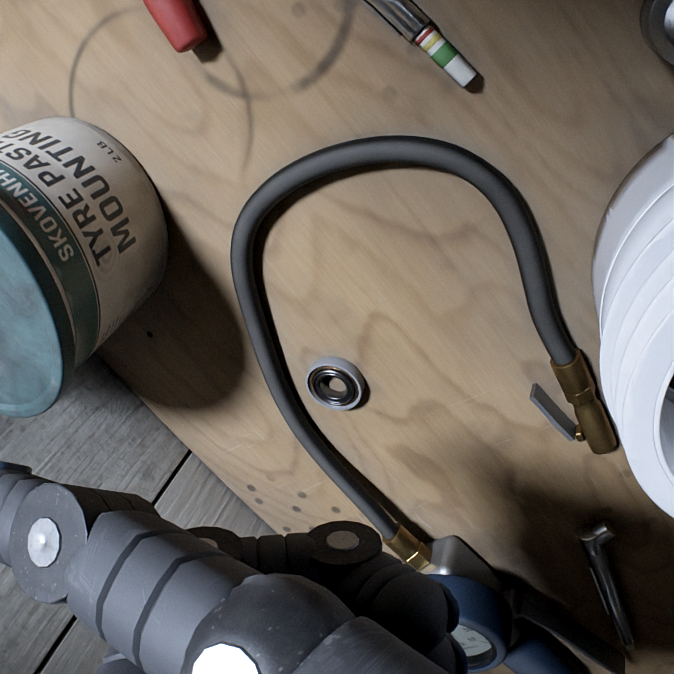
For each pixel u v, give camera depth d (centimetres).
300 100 23.4
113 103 26.1
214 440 37.2
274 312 29.9
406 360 29.0
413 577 13.1
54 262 21.7
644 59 18.5
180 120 25.6
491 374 27.8
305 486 36.8
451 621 12.8
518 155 21.9
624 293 16.0
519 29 19.4
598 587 32.7
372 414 31.6
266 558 13.8
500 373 27.7
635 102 19.4
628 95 19.4
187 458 38.8
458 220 24.2
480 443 30.4
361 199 25.1
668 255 14.2
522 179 22.4
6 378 24.8
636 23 17.9
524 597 34.4
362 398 31.2
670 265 14.2
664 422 17.5
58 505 10.4
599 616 35.6
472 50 20.3
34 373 23.8
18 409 25.6
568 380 24.9
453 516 34.2
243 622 8.1
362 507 33.2
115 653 10.5
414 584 12.8
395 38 20.9
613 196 21.4
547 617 34.0
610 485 29.2
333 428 33.2
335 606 9.0
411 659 8.1
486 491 32.2
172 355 34.1
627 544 31.2
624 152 20.5
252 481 38.3
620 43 18.5
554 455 29.3
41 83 26.7
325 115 23.5
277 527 40.4
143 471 35.6
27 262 20.1
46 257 21.4
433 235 24.9
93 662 27.7
